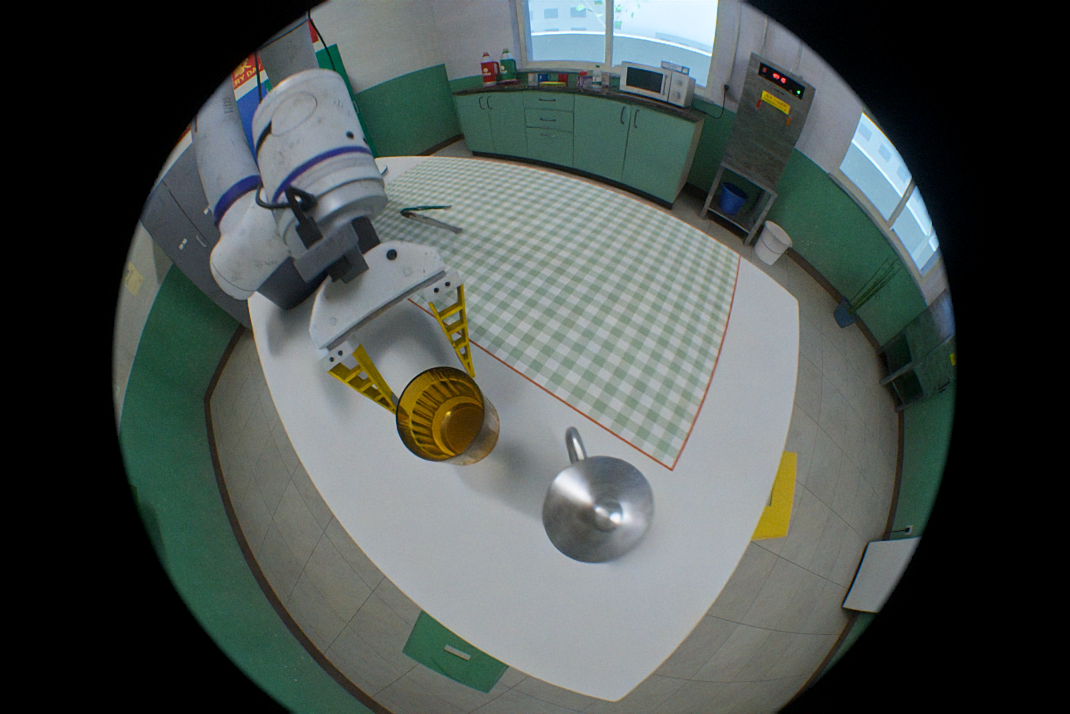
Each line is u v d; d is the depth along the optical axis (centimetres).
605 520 14.2
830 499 68.9
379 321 37.8
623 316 35.1
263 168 7.6
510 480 27.7
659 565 22.2
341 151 10.4
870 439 72.9
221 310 115.3
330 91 7.2
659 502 25.4
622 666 16.1
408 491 27.5
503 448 29.2
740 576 67.0
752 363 31.0
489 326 35.6
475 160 60.0
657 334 33.7
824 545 57.6
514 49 112.6
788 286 128.4
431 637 38.5
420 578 22.9
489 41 106.4
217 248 11.7
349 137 10.5
